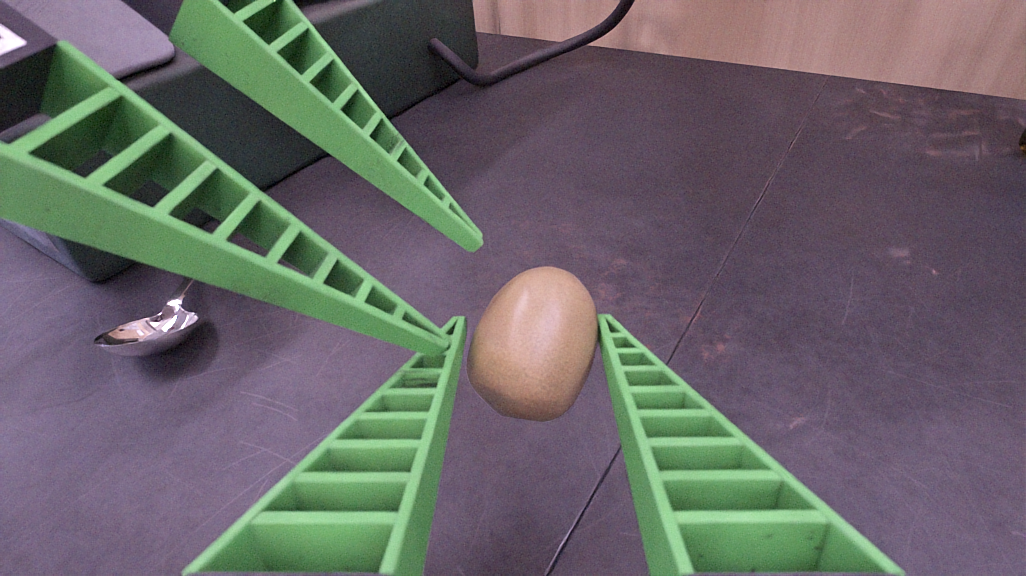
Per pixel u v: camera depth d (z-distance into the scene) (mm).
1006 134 427
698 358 278
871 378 261
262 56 150
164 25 148
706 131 467
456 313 316
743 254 338
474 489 232
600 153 450
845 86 517
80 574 216
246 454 254
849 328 286
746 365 272
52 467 256
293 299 127
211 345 311
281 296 126
